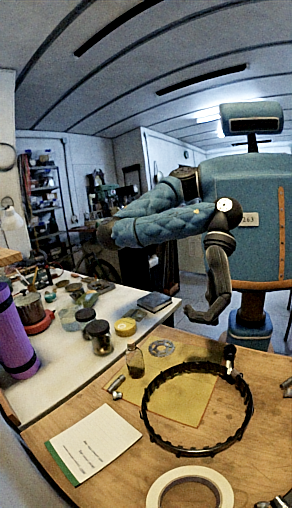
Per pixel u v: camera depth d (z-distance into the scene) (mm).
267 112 437
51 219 2900
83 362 487
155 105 2542
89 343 568
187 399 328
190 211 400
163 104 2523
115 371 427
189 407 309
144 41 1138
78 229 2867
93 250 3143
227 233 361
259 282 558
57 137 2976
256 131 495
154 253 2863
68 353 525
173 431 265
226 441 203
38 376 432
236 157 548
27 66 1168
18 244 1490
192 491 152
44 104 1954
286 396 265
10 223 1092
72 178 3337
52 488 154
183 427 269
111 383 390
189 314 340
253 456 183
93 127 3129
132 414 310
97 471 192
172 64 1518
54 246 2819
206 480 151
